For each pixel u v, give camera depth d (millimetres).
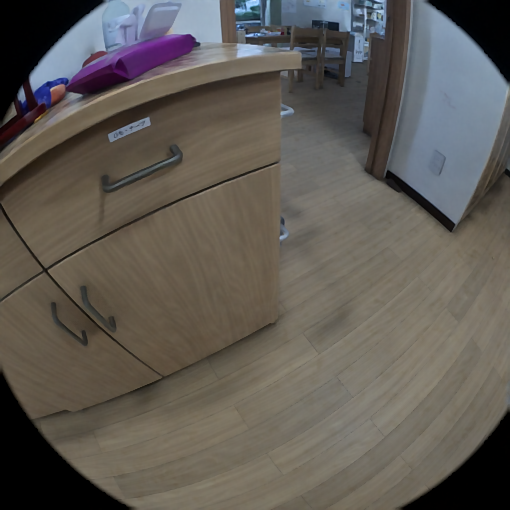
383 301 1054
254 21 3587
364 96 2848
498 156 1143
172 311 589
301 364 904
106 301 451
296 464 654
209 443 708
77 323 436
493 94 673
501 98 642
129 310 505
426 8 665
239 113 364
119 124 275
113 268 416
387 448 651
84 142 259
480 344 850
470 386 735
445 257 1188
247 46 360
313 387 844
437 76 912
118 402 776
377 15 4023
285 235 719
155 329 598
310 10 3761
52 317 349
